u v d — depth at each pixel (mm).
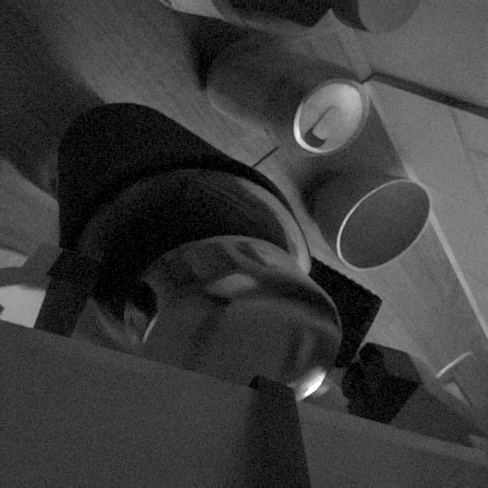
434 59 407
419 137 507
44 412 70
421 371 138
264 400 86
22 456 64
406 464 87
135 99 403
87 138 223
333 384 427
